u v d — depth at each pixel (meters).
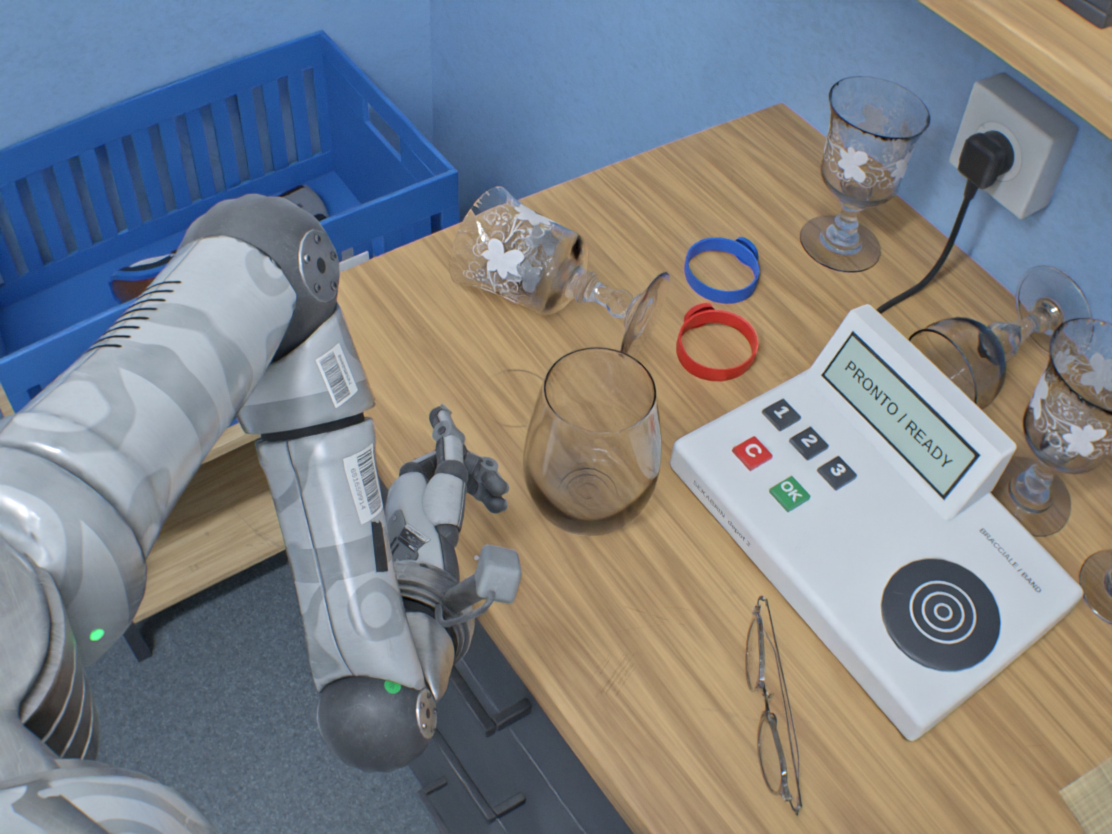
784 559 0.710
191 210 1.626
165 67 1.478
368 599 0.491
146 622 1.691
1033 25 0.562
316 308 0.454
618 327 0.877
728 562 0.746
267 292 0.425
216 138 1.568
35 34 1.313
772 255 0.941
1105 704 0.684
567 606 0.719
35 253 1.499
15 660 0.265
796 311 0.900
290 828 1.499
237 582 1.751
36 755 0.248
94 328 1.173
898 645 0.669
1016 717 0.678
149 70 1.465
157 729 1.578
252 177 1.655
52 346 1.152
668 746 0.660
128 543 0.323
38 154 1.393
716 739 0.664
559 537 0.752
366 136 1.551
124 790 0.244
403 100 1.788
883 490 0.748
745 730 0.669
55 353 1.161
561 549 0.747
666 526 0.762
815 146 1.045
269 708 1.617
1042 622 0.686
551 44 1.426
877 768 0.654
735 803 0.638
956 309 0.914
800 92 1.065
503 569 0.505
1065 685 0.693
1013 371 0.873
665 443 0.807
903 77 0.938
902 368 0.753
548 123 1.525
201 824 0.259
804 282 0.922
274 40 1.558
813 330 0.888
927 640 0.671
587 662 0.694
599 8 1.296
